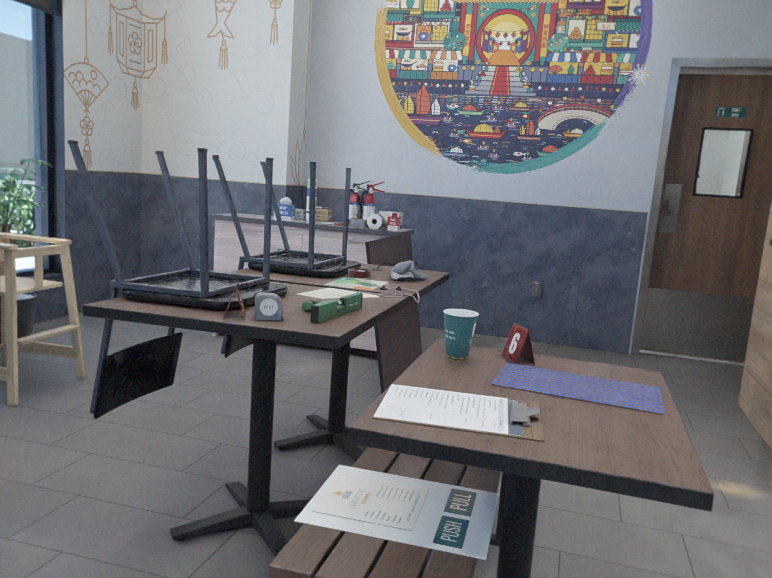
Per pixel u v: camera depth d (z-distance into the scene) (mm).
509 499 1537
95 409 2118
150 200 5700
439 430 1253
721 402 4076
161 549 2099
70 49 4810
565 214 5118
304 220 4658
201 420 3171
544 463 1145
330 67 5485
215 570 2010
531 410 1347
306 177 5670
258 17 5230
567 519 2477
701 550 2338
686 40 4753
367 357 4487
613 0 4845
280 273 2766
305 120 5580
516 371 1682
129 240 5634
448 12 5170
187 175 5584
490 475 1722
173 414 3222
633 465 1160
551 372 1697
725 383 4511
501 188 5235
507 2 5043
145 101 5599
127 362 2220
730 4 4653
